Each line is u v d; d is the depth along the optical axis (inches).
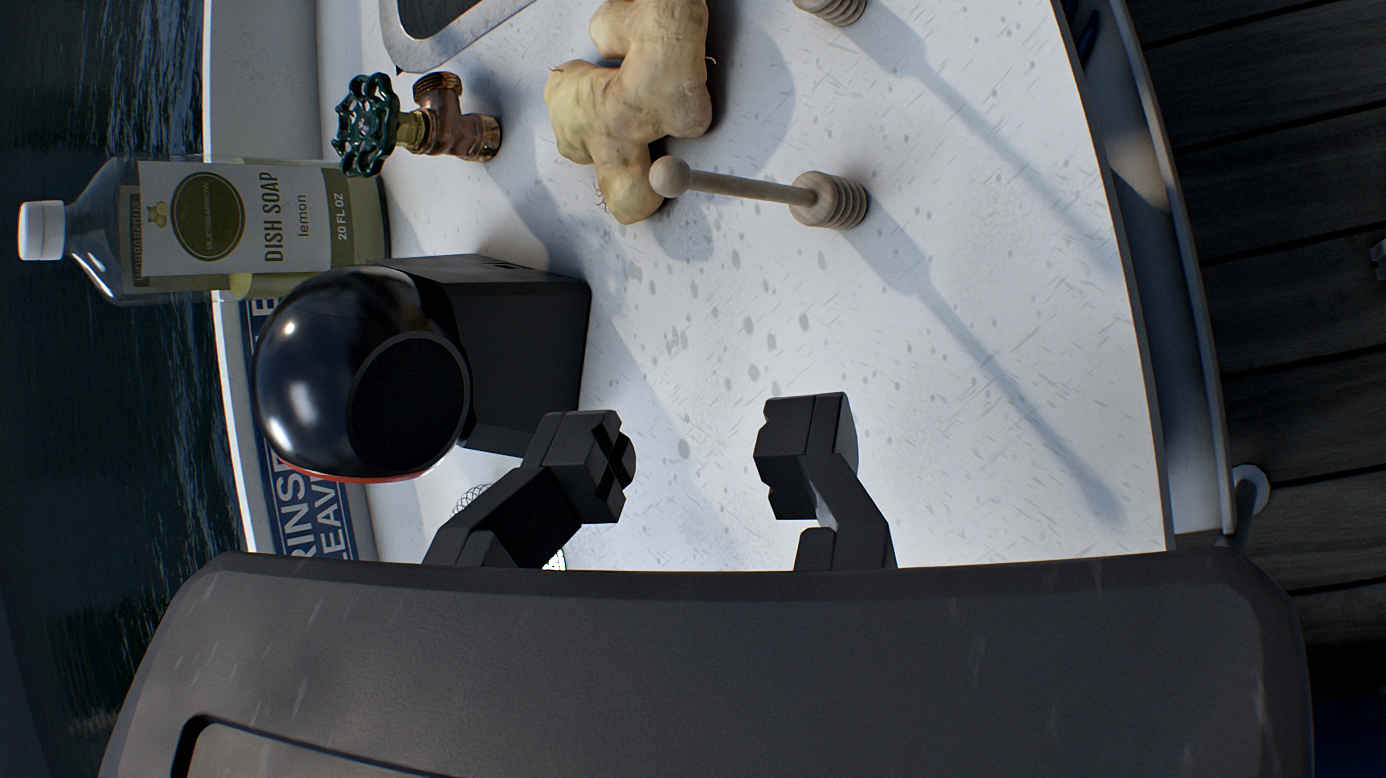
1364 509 34.02
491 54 18.14
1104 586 4.05
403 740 4.63
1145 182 30.53
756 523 14.75
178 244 16.49
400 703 4.84
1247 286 37.56
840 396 6.26
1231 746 3.09
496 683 4.78
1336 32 32.63
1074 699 3.67
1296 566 36.45
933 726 3.83
